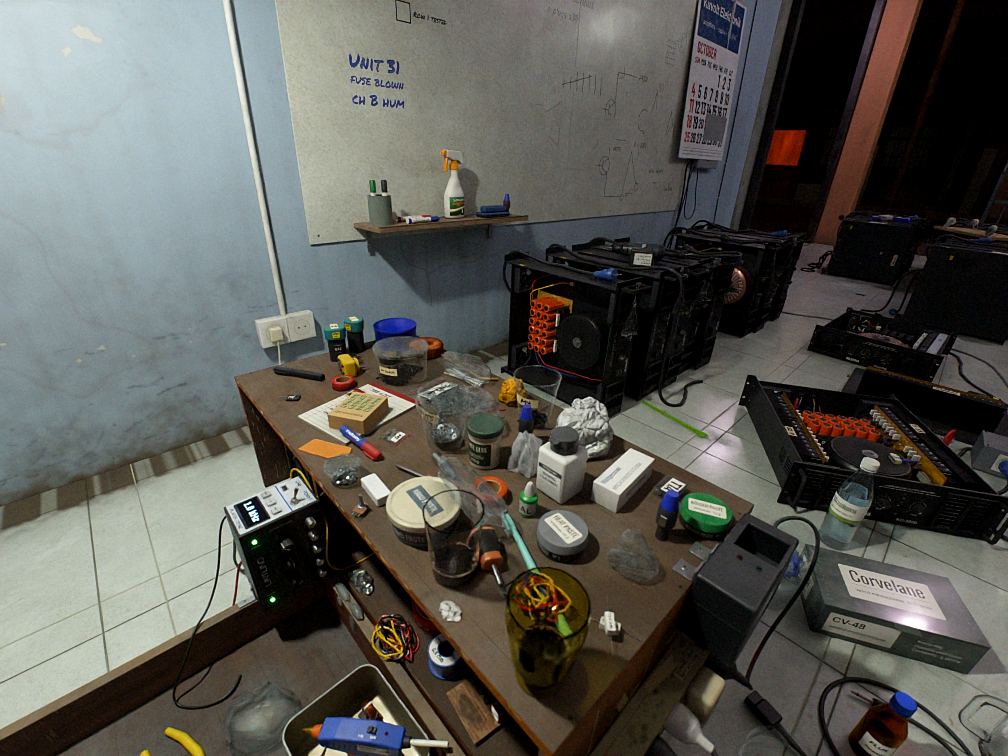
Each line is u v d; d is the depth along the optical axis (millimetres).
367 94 1375
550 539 590
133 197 1086
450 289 1884
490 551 575
